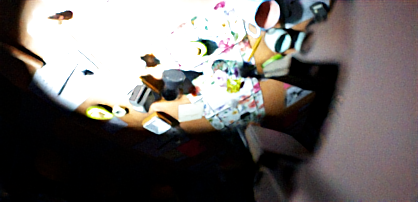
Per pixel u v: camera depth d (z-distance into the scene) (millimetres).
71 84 458
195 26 466
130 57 480
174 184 3890
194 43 477
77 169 2289
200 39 508
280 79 73
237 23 493
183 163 1279
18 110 497
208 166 1508
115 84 536
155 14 399
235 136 1165
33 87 388
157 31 442
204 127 938
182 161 1239
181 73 557
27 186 924
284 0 448
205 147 1153
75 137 1015
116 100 593
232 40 544
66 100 495
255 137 72
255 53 620
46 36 306
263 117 1074
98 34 383
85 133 1022
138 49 468
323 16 436
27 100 1036
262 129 87
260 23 433
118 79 526
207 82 671
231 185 3390
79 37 363
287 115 1196
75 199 1453
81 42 377
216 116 885
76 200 1458
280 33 484
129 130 758
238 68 659
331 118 3384
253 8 359
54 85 428
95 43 399
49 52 342
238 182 3589
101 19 354
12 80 321
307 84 57
